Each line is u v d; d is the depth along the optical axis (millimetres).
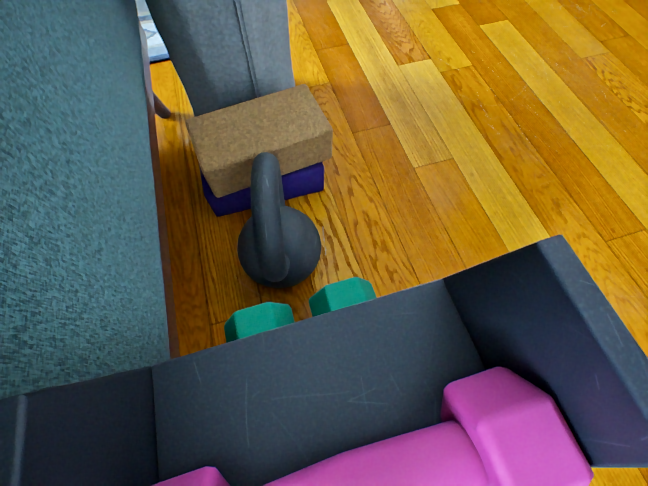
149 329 255
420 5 852
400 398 166
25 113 182
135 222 279
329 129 484
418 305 187
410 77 733
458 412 134
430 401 166
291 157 499
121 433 135
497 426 120
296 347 177
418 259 542
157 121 678
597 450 114
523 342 137
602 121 674
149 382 168
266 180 356
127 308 231
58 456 101
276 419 162
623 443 103
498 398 129
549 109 689
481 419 122
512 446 117
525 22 819
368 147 646
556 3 853
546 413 121
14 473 87
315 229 480
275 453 156
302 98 510
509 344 147
